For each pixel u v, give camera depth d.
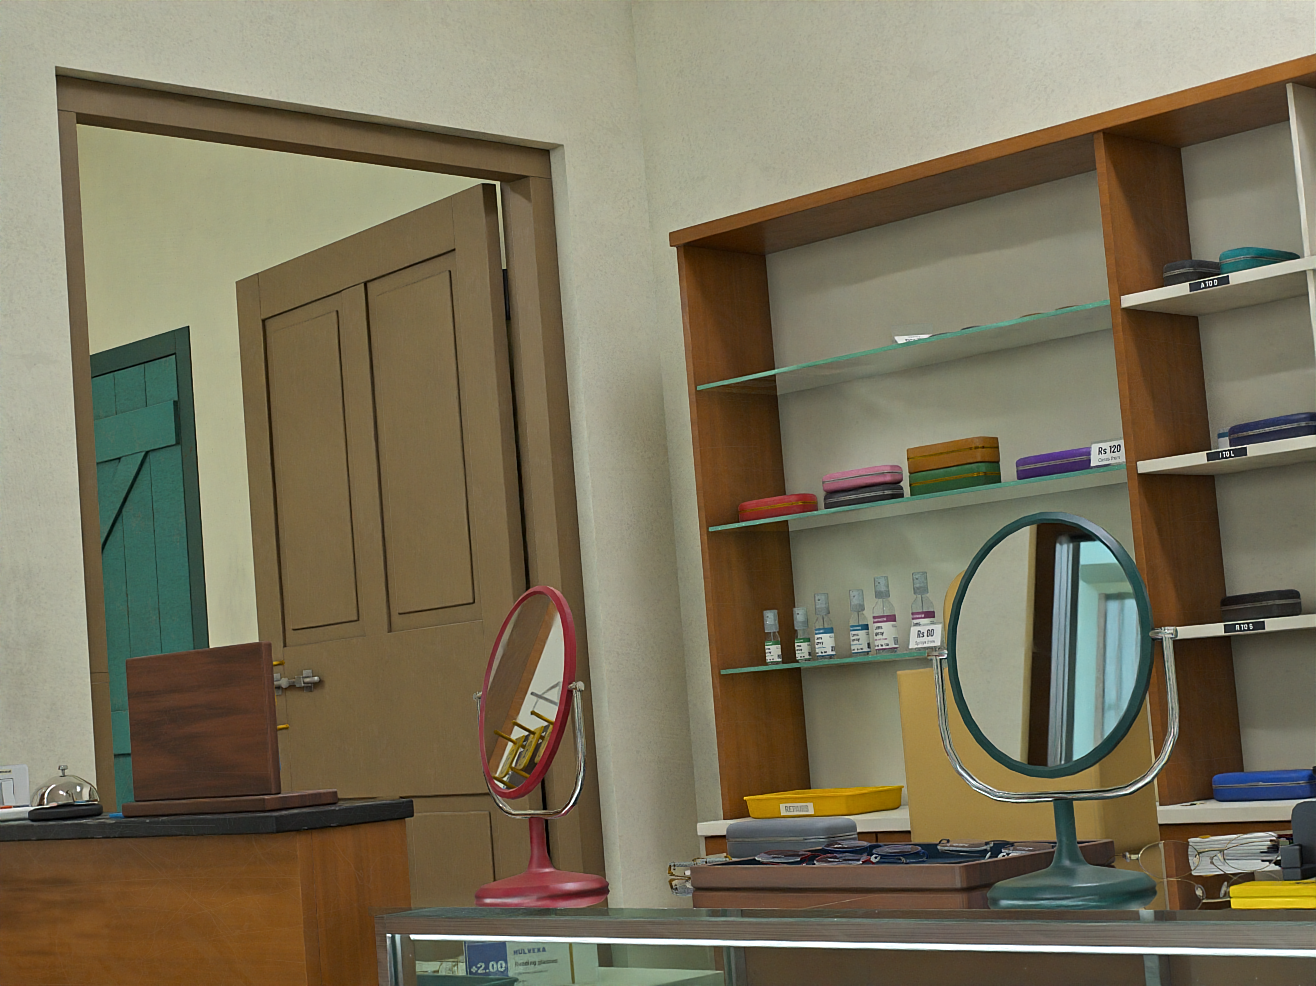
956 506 4.131
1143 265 3.692
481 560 4.587
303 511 5.137
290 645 5.199
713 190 4.562
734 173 4.523
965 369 4.120
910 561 4.203
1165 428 3.681
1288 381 3.675
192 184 5.811
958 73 4.145
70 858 2.627
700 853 4.574
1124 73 3.902
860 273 4.289
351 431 4.987
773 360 4.434
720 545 4.268
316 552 5.095
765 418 4.398
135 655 5.968
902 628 4.215
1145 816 2.265
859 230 4.288
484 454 4.576
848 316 4.309
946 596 2.328
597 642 4.465
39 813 2.673
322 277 5.059
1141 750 2.273
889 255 4.242
